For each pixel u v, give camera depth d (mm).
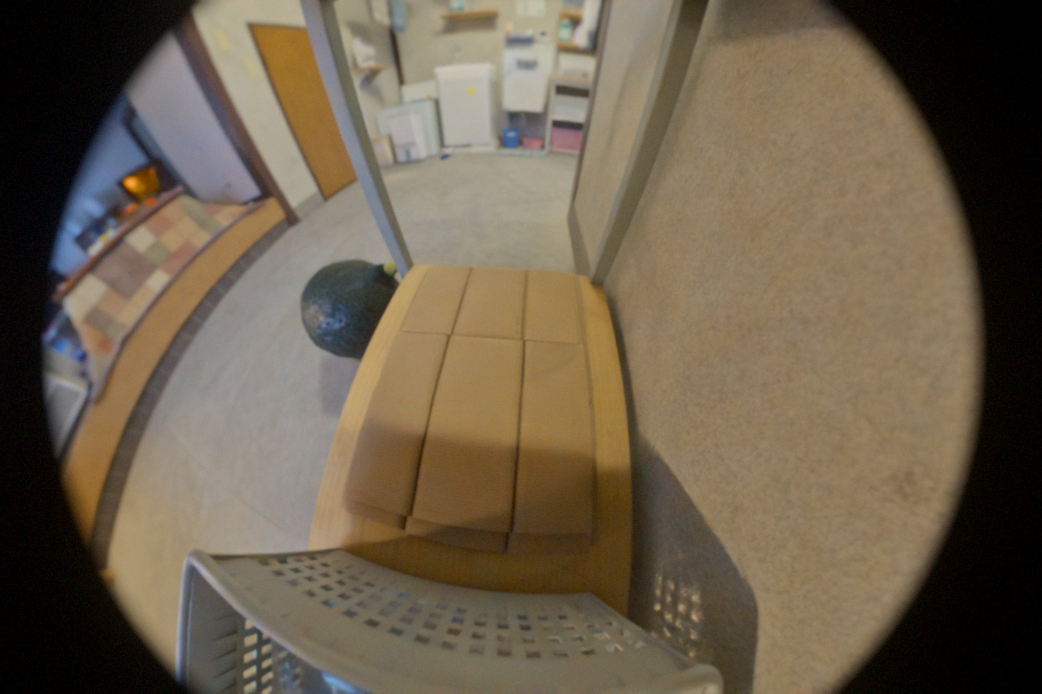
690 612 92
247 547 227
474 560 181
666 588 130
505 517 189
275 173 785
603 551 186
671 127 175
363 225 951
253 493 302
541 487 207
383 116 1410
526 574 174
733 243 129
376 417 238
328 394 469
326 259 793
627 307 346
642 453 252
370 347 320
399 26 790
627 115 279
